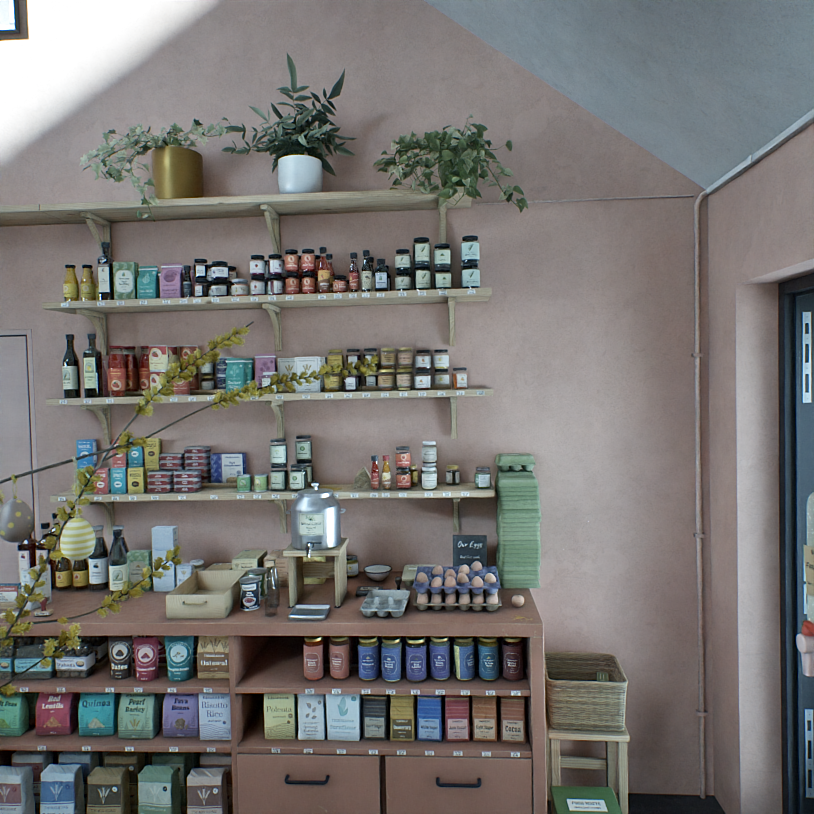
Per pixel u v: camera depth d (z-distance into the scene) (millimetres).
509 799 2173
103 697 2345
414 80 2699
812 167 1891
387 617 2230
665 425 2678
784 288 2343
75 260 2827
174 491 2676
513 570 2507
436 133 2451
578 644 2734
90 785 2337
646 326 2669
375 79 2710
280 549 2739
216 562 2831
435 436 2745
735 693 2482
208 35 2752
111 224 2810
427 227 2717
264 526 2810
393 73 2704
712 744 2710
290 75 2510
